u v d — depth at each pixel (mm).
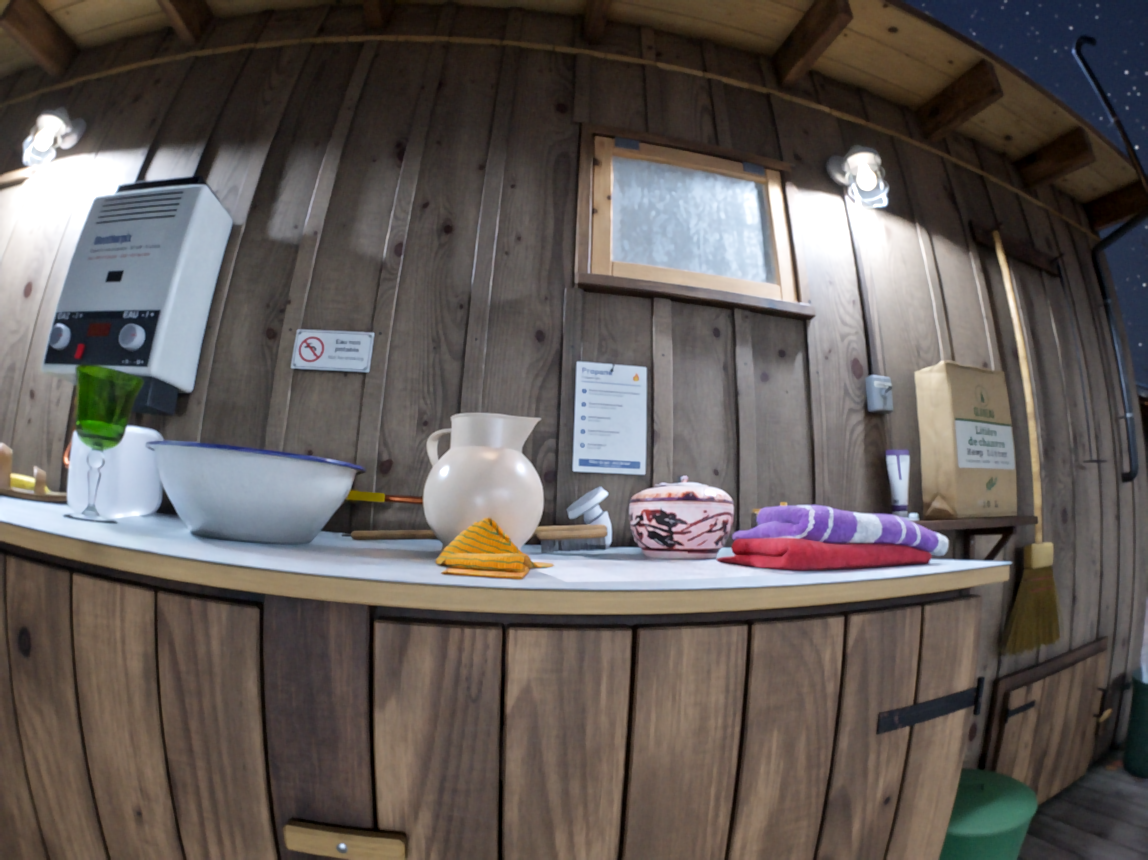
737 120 1212
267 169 998
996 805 693
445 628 365
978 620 436
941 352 1179
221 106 999
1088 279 1416
